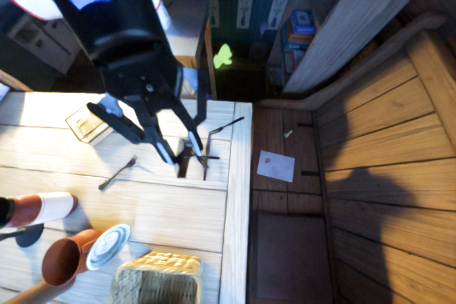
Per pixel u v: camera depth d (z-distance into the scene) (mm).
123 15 76
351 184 505
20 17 1081
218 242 308
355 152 503
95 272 293
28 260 300
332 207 574
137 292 270
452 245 267
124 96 114
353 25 471
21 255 304
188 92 449
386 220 387
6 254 304
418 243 317
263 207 604
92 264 235
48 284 231
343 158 550
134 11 79
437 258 284
